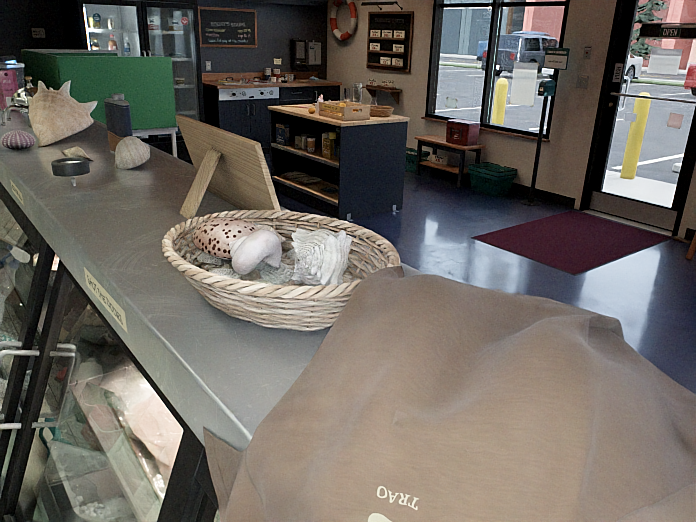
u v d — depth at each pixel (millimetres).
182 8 6471
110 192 1005
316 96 7970
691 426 438
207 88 7341
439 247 4648
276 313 534
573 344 384
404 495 349
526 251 4606
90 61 4646
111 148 1302
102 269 690
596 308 3684
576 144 5685
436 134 7147
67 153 1200
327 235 542
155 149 1365
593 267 4331
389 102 7710
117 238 791
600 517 327
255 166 791
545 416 351
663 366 3051
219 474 471
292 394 433
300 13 8132
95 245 764
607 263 4429
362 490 347
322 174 5922
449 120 6450
